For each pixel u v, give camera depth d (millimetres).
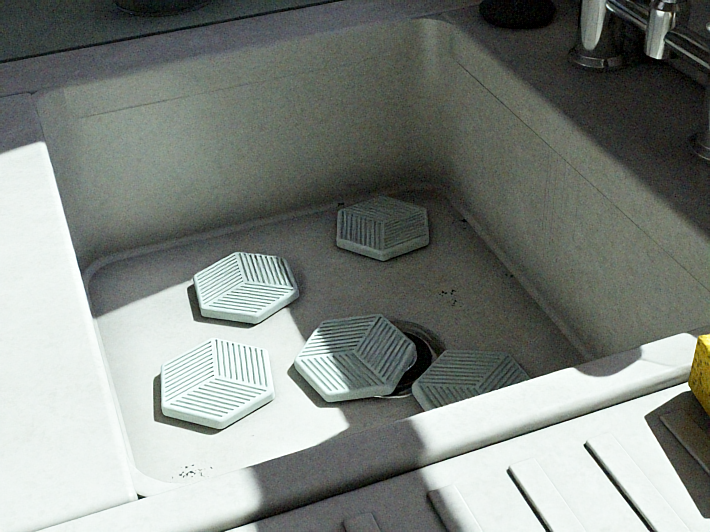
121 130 959
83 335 624
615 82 871
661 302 755
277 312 951
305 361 877
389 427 550
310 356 881
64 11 1049
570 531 495
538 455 540
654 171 751
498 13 977
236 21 1010
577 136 809
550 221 894
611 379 574
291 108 1012
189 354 890
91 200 987
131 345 921
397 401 849
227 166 1023
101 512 511
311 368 869
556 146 846
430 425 550
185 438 824
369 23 995
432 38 1014
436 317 936
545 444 546
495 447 546
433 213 1076
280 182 1057
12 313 644
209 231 1057
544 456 539
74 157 953
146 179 997
